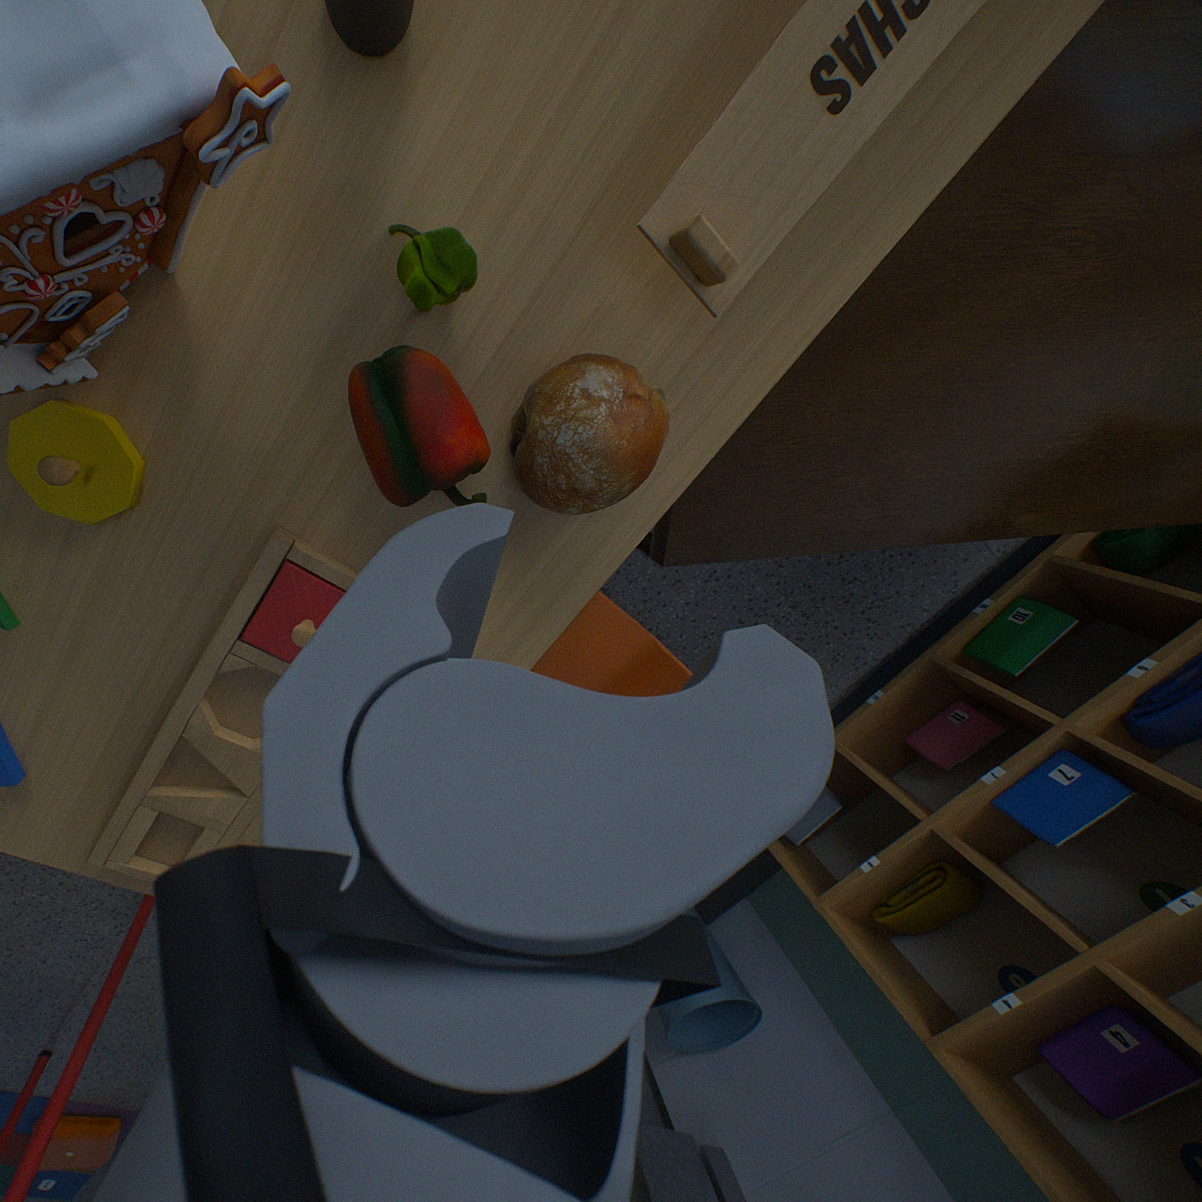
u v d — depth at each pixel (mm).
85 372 282
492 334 307
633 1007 61
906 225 302
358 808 62
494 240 286
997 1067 1020
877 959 1142
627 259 296
